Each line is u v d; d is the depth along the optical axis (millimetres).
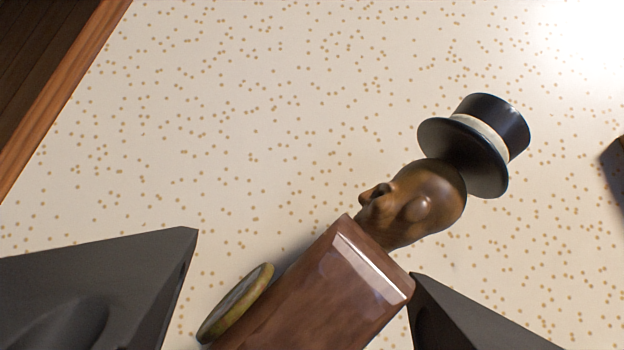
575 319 142
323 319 81
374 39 160
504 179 98
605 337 141
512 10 163
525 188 150
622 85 158
